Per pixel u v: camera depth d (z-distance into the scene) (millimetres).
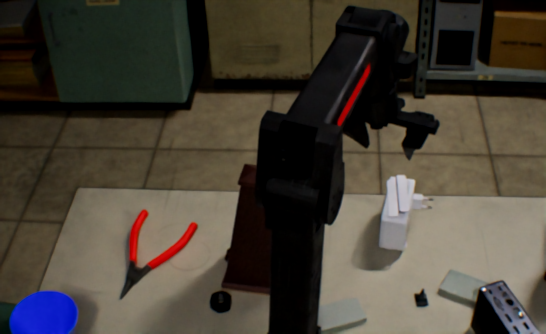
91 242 1331
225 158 2688
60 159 2724
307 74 2889
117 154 2732
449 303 1190
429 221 1338
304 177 817
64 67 2750
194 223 1326
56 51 2706
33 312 1052
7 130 2881
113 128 2856
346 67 867
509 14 2727
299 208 816
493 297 1080
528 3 2795
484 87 2970
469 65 2827
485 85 2981
